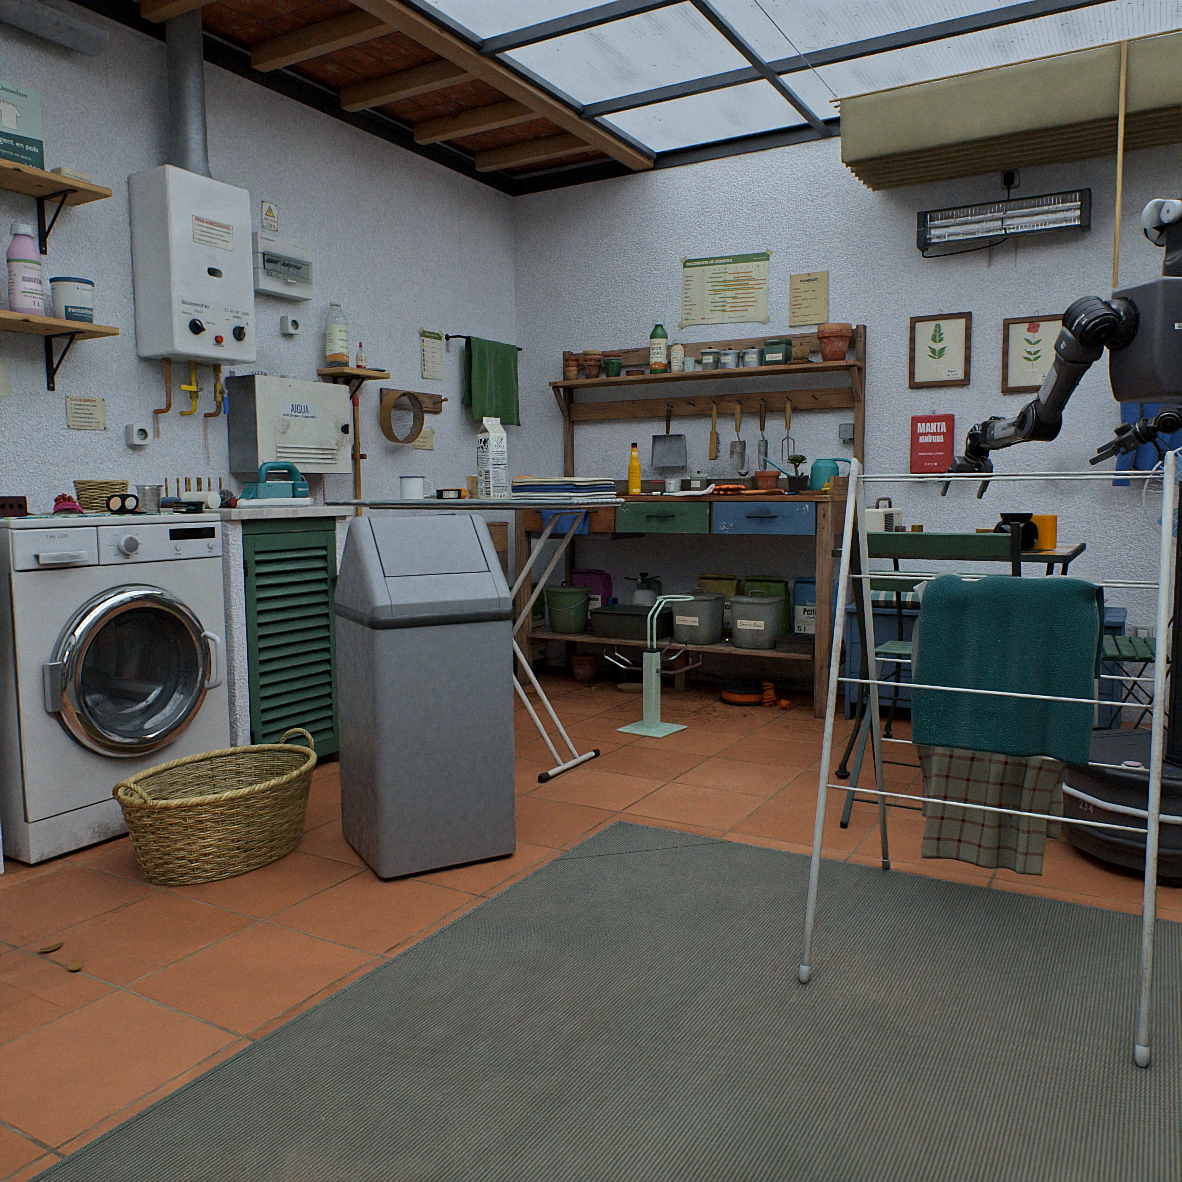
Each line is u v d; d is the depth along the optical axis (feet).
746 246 14.417
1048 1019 5.482
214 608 9.228
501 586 7.823
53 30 9.210
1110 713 11.158
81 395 9.988
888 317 13.495
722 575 14.459
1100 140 11.356
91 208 9.998
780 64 11.645
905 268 13.331
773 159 14.107
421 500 10.541
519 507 9.934
